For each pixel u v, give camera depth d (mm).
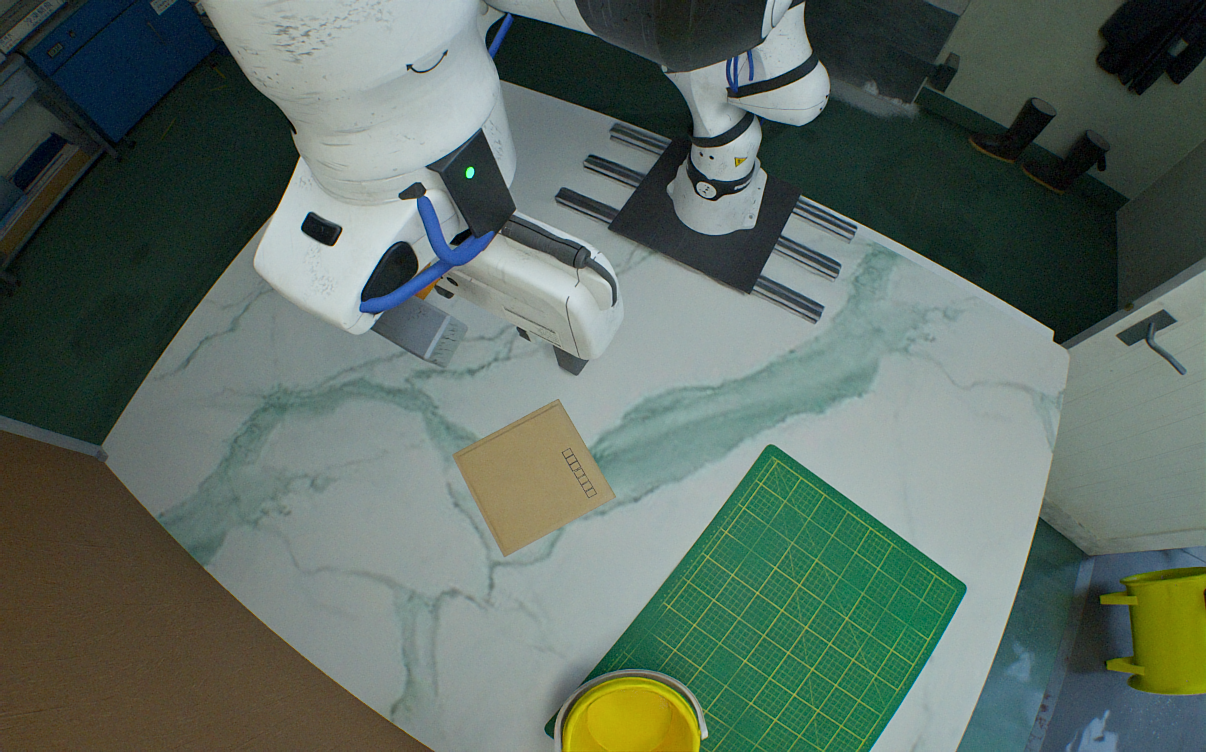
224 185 2194
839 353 932
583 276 242
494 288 282
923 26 1930
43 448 683
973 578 786
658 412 890
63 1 1630
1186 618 1185
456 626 762
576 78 2405
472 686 729
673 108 2330
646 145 1066
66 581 466
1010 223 2149
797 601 778
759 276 951
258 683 579
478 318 949
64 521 566
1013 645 1506
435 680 730
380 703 712
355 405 888
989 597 773
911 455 865
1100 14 1522
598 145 1101
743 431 880
